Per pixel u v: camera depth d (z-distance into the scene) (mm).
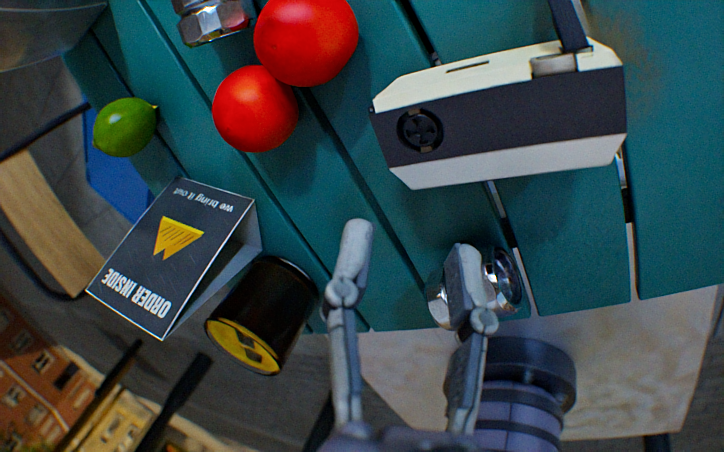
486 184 225
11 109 1843
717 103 126
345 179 256
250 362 328
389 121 151
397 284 305
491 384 413
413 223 258
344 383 100
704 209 161
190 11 163
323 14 149
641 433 476
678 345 335
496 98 127
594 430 515
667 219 176
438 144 154
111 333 4611
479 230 240
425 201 242
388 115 149
